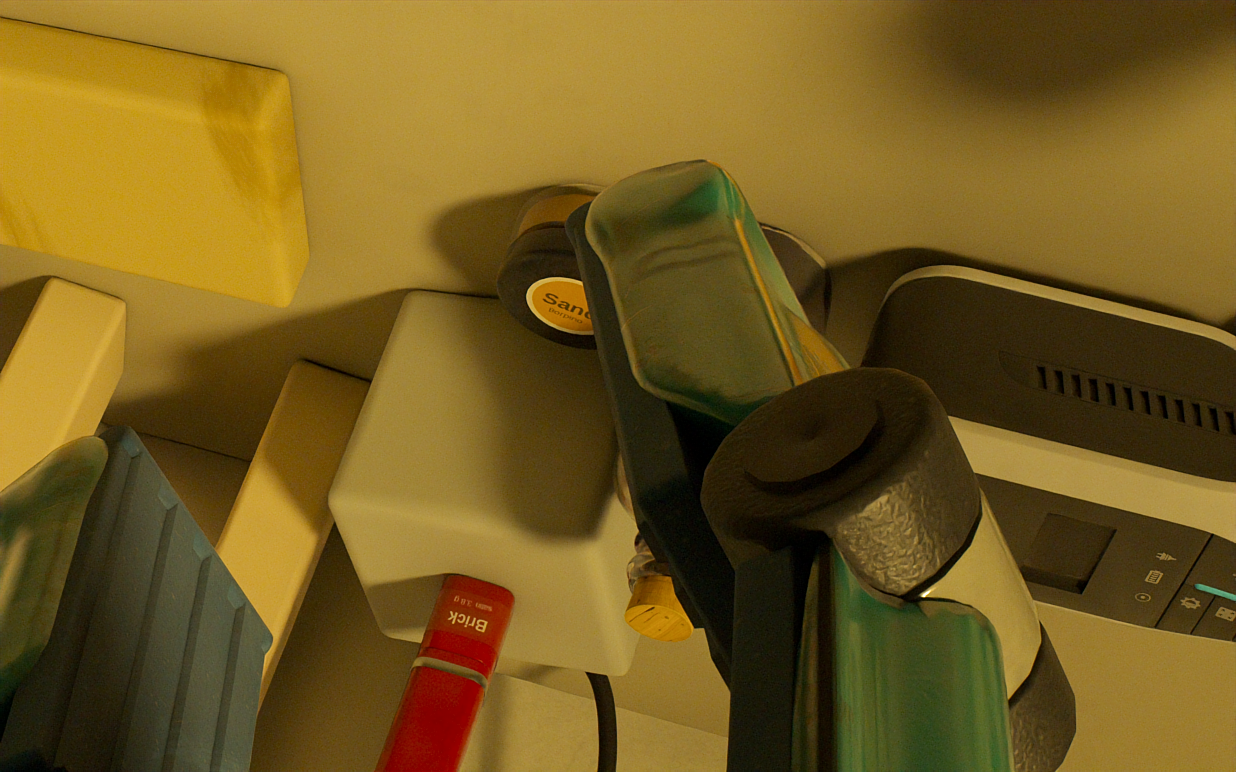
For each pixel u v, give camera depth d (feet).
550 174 1.707
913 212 1.573
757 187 1.622
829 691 0.337
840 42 1.474
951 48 1.435
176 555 0.571
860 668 0.351
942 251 1.592
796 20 1.476
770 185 1.615
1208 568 1.448
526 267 1.674
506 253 1.701
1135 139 1.425
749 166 1.608
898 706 0.349
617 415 0.450
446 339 1.838
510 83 1.644
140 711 0.509
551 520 1.683
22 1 1.800
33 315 2.075
